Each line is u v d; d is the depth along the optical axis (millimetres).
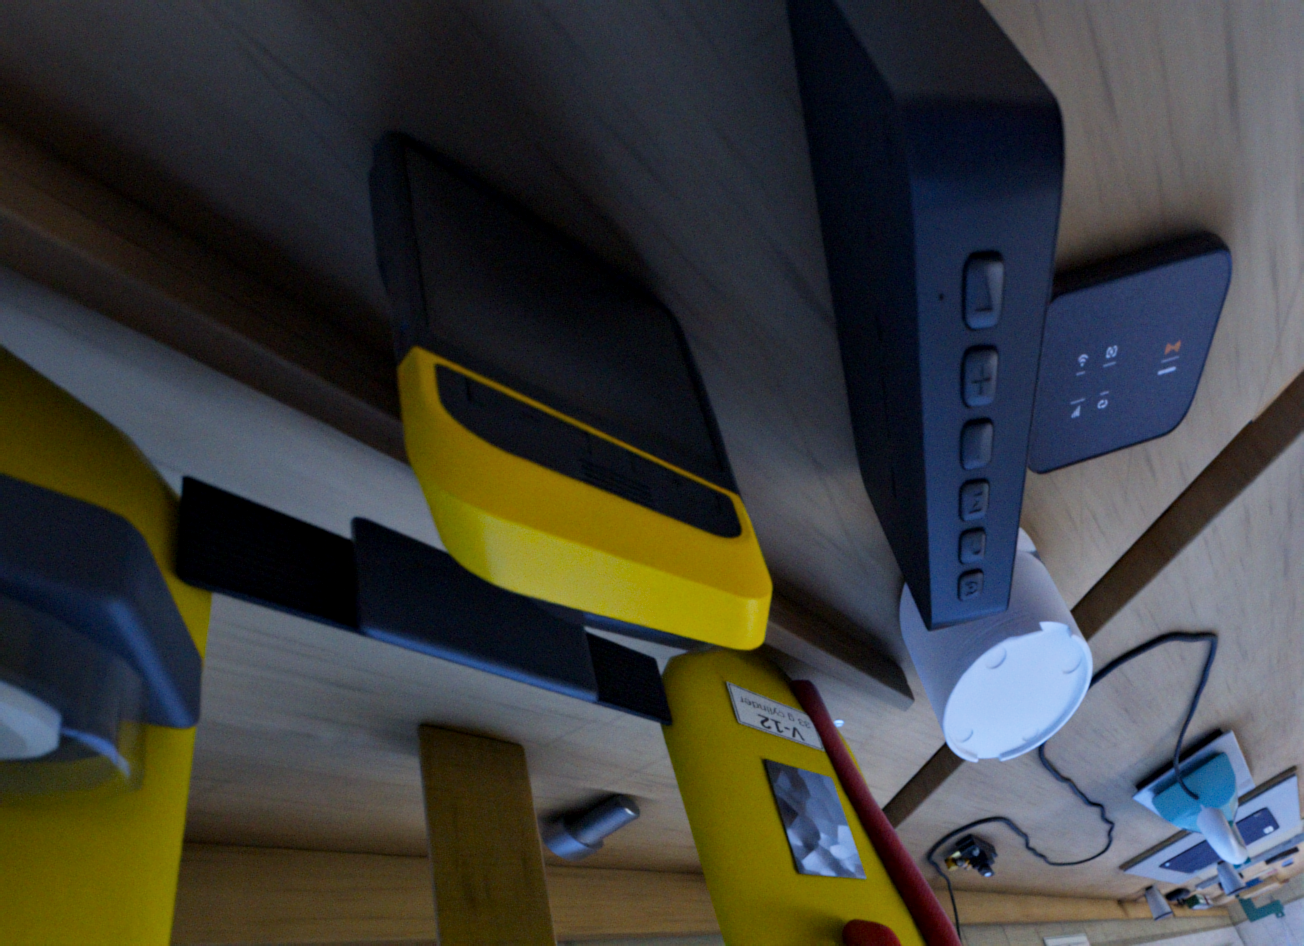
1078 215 164
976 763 463
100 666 82
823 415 188
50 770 88
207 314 111
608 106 119
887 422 150
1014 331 113
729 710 221
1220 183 169
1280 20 143
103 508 82
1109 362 196
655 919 415
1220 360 220
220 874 256
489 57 110
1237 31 142
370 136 113
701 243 142
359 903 289
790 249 149
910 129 85
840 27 94
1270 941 3347
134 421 127
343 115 110
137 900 90
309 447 141
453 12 104
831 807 243
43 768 87
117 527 82
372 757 248
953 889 799
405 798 276
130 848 91
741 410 178
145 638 84
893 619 283
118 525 82
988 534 156
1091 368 196
